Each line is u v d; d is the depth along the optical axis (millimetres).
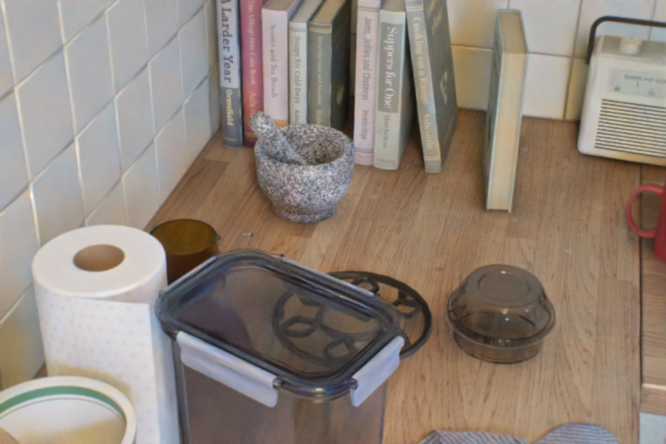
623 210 1474
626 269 1353
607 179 1546
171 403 1007
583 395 1150
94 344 914
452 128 1635
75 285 903
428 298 1291
